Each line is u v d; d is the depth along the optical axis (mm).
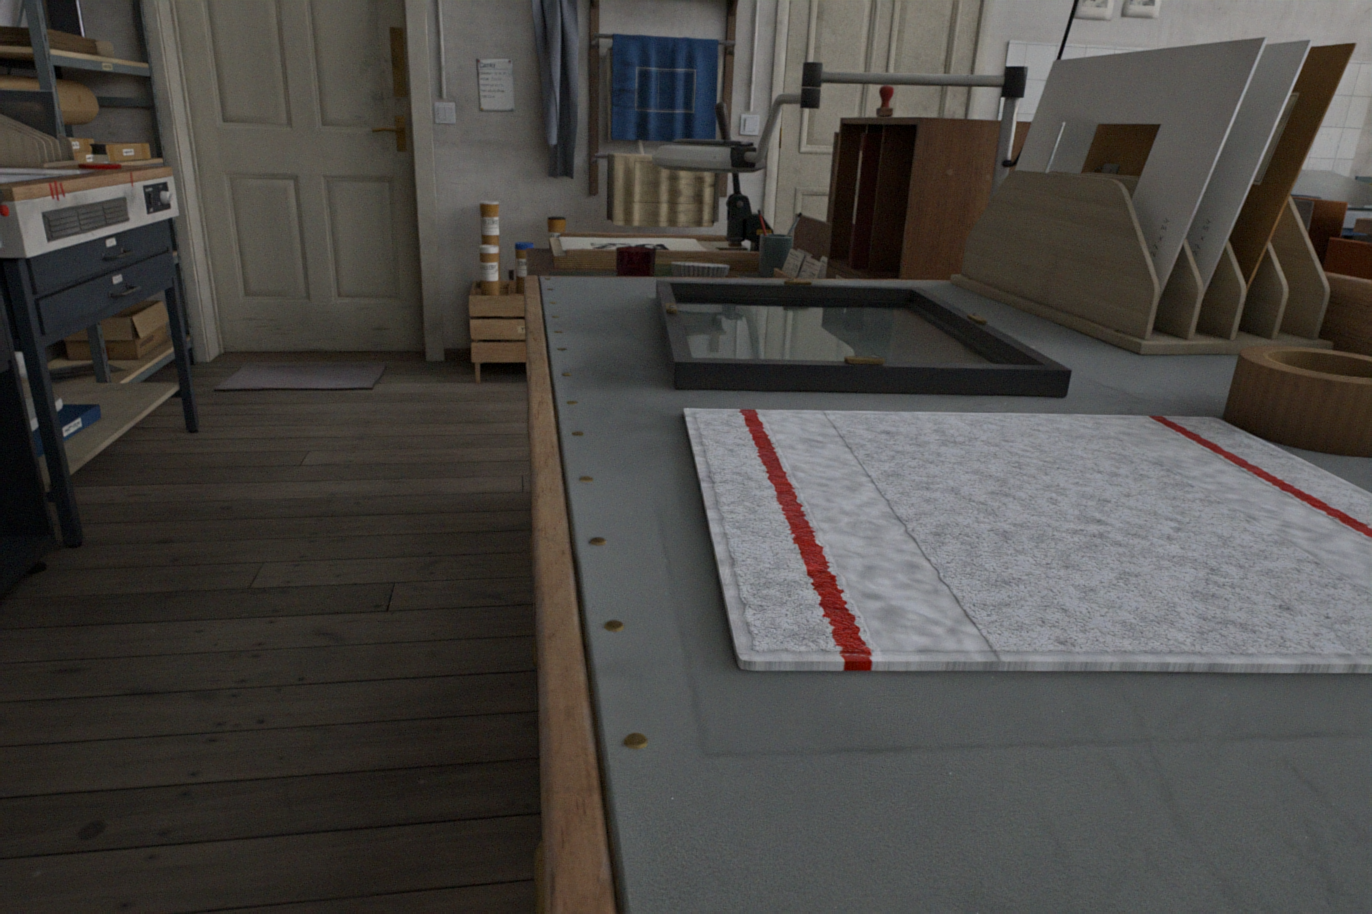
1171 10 4277
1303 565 417
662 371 721
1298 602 383
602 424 589
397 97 4019
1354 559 425
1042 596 379
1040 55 4241
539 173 4077
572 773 274
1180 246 842
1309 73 841
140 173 2708
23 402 2122
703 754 283
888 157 1569
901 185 1590
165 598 2128
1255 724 308
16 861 1377
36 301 2165
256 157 4012
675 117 3985
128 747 1630
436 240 4090
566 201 4137
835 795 267
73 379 3329
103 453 2996
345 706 1766
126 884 1344
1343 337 874
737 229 2357
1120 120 955
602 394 654
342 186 4115
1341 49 812
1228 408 643
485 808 1519
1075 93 1042
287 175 4060
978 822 259
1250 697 323
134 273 2703
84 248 2397
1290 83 806
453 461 3045
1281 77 817
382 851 1422
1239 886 240
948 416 618
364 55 3944
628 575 393
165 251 2977
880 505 466
